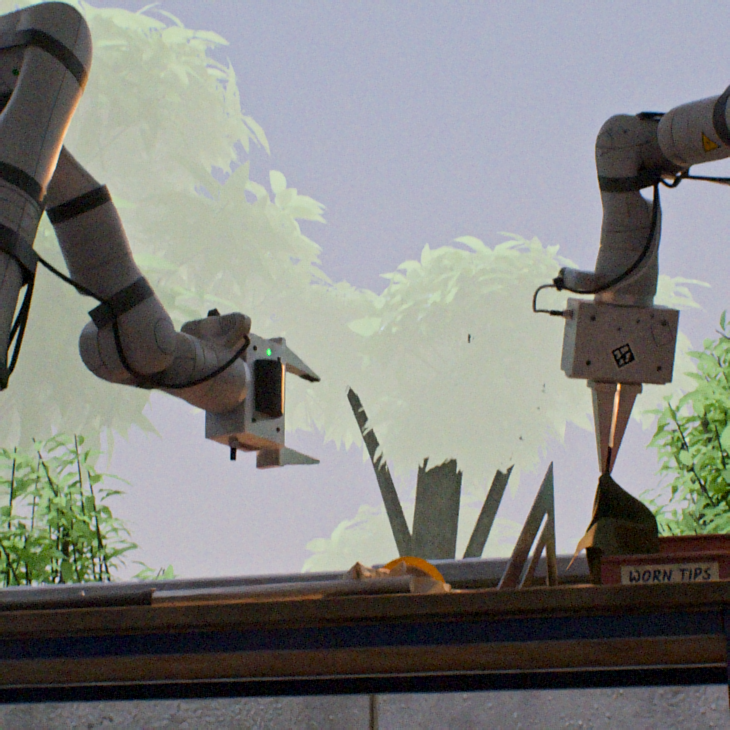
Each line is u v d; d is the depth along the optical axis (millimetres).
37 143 1506
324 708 3196
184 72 19027
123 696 2426
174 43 19649
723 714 2962
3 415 15355
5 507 5717
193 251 17994
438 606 1680
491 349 19572
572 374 1838
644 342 1842
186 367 1720
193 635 1781
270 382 1839
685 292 20790
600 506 1887
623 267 1821
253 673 2332
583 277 1806
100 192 1623
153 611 1779
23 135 1497
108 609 1796
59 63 1547
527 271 19745
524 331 19493
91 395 16327
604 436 1872
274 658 2126
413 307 19303
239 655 2089
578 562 3099
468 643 1683
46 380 14970
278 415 1853
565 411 22695
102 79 17020
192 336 1753
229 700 3262
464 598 1673
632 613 1639
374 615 1701
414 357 20939
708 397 6321
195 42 19934
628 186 1803
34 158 1498
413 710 3145
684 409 21874
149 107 17646
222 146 20158
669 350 1847
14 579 5554
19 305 14454
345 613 1709
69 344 14752
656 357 1847
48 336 14300
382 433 22962
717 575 1709
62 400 15019
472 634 1683
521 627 1669
